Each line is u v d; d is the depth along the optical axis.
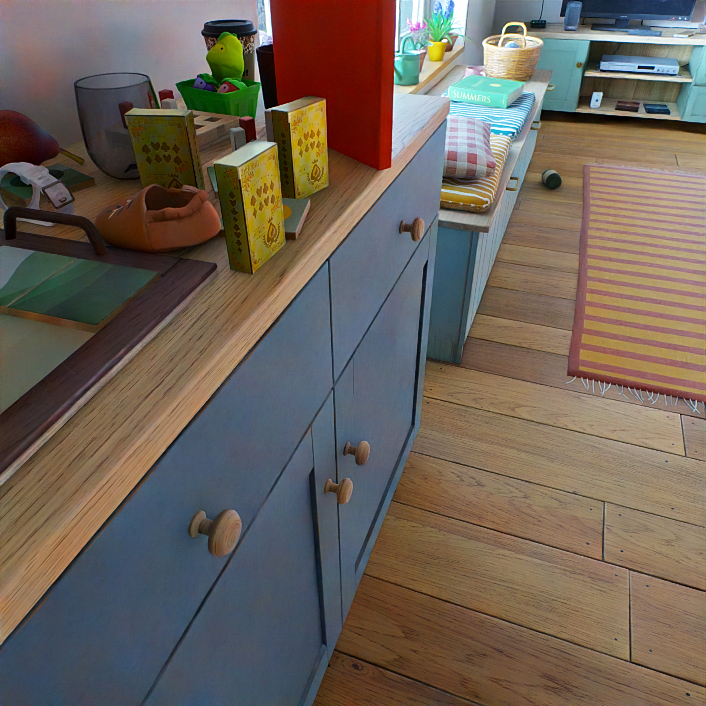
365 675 1.025
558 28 3.556
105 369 0.371
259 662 0.651
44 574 0.283
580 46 3.420
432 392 1.633
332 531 0.810
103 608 0.336
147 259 0.487
